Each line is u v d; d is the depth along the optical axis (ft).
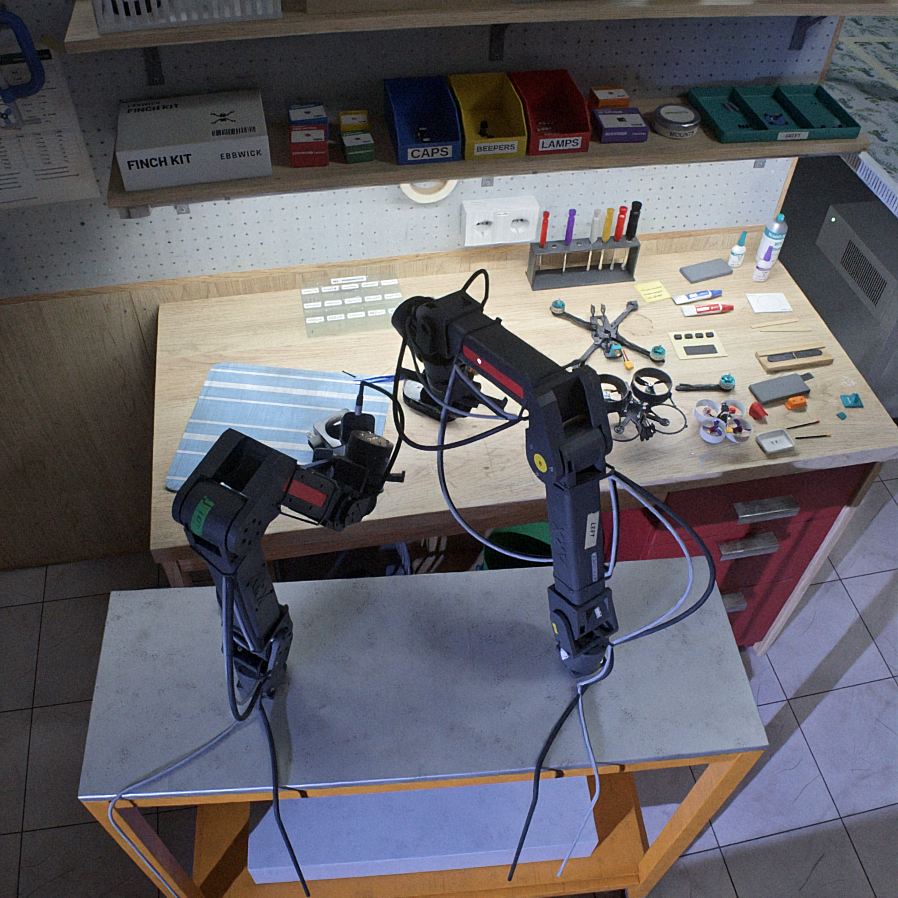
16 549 7.435
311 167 4.710
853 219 9.464
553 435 3.179
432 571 7.046
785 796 6.538
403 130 4.977
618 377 5.119
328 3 4.029
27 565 7.664
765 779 6.626
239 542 2.945
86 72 4.587
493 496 4.827
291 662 3.981
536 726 3.814
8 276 5.431
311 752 3.702
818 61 5.395
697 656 4.062
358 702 3.863
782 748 6.797
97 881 5.968
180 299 5.840
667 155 4.953
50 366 6.035
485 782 3.777
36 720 6.747
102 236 5.364
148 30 3.914
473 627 4.134
